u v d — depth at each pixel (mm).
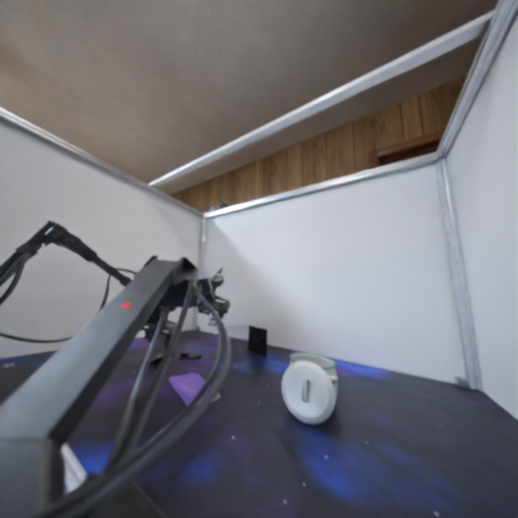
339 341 940
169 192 2886
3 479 87
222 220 1533
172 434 121
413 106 1360
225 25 1061
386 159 1431
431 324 773
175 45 1158
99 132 1838
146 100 1504
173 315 1345
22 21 1088
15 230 767
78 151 933
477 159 595
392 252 885
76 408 126
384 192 945
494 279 553
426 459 355
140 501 235
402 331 818
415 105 1354
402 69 548
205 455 338
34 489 86
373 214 955
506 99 460
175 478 294
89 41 1161
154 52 1198
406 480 311
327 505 267
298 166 1794
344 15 1000
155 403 486
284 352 997
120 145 1991
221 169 2289
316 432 412
